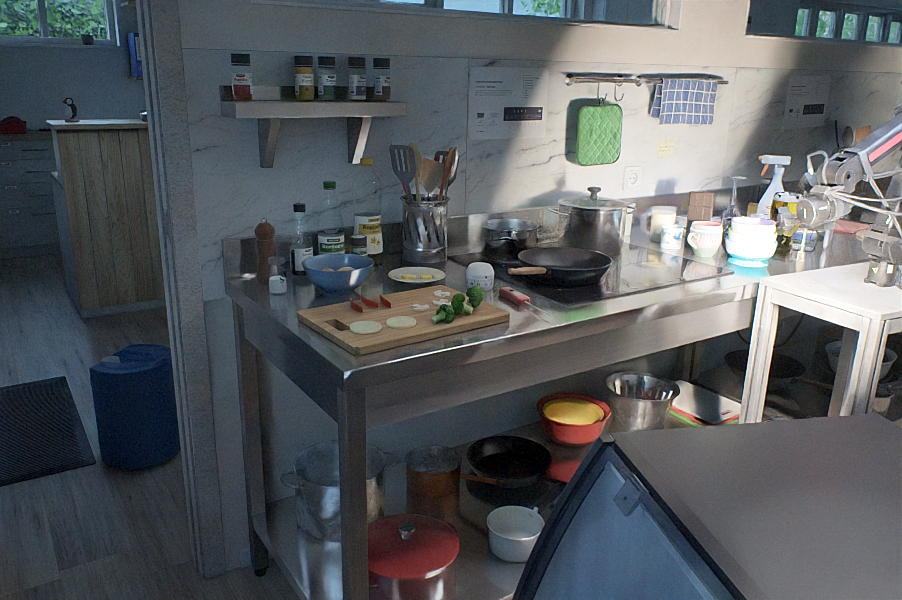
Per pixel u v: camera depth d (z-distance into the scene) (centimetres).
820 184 173.2
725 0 256.9
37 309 425.8
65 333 388.2
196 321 181.5
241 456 199.4
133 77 564.2
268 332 163.9
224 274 181.6
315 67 181.6
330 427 212.7
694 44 254.1
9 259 534.9
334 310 153.4
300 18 177.4
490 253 200.4
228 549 204.7
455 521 196.3
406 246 196.7
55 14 660.5
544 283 181.2
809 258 214.3
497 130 216.6
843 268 197.5
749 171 288.2
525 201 229.7
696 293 177.0
